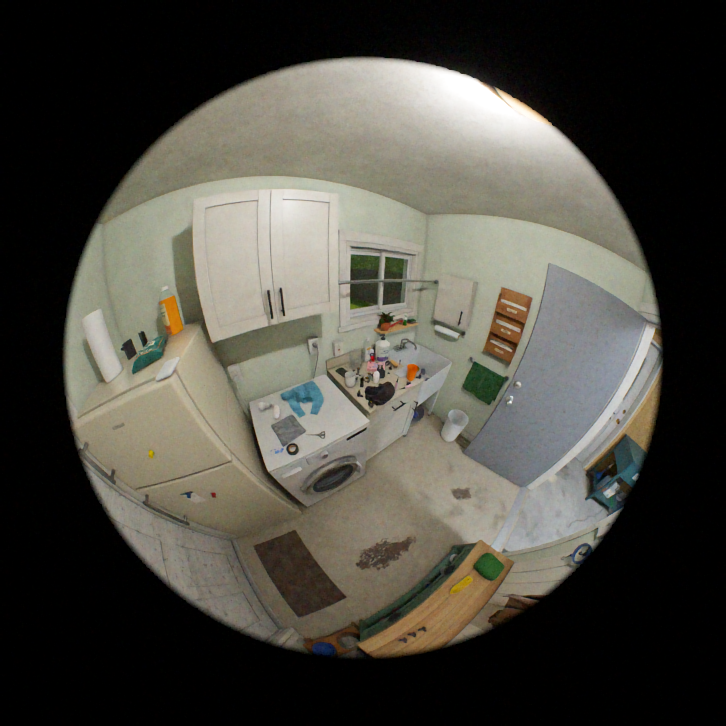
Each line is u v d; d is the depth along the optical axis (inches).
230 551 20.21
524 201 17.43
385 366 60.92
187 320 25.63
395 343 76.33
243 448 26.44
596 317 15.12
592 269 13.86
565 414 26.94
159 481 9.24
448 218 47.64
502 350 47.54
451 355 69.44
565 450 25.95
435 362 75.53
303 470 33.04
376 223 44.39
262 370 44.11
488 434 52.18
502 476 48.94
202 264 16.93
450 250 53.50
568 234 16.28
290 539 32.76
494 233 37.20
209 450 15.22
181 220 14.52
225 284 21.33
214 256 17.89
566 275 19.56
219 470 17.04
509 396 43.04
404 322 67.84
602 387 15.41
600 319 14.09
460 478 53.33
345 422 39.22
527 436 39.05
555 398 29.88
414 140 12.11
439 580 15.83
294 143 12.23
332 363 58.22
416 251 59.36
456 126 6.28
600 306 13.22
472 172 16.70
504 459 47.53
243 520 24.83
